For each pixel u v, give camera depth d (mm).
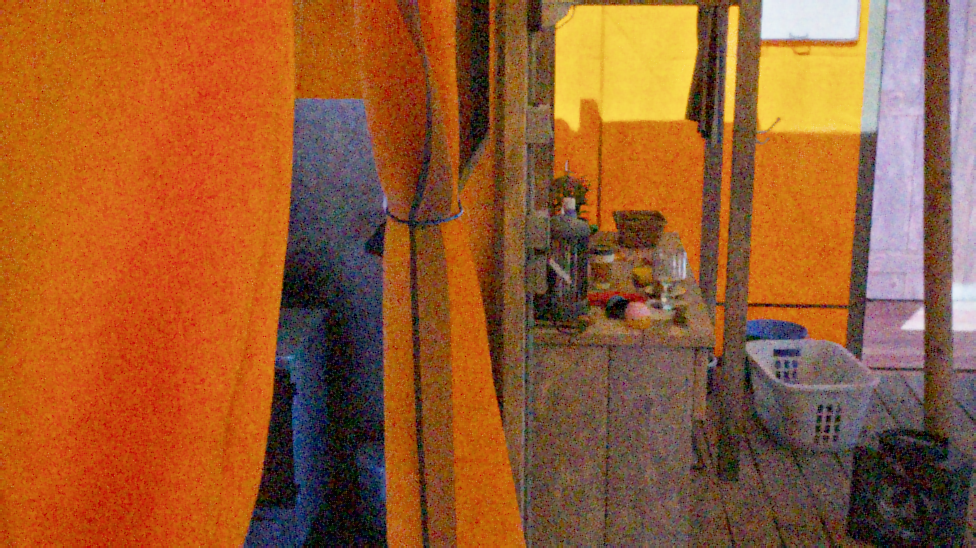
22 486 738
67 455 761
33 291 751
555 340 2863
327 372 4057
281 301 4014
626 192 5363
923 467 3645
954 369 5433
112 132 826
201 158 841
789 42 5172
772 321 5319
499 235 4377
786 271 5391
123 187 824
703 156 5301
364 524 3910
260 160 854
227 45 880
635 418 2909
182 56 870
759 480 4266
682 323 2900
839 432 4482
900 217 6510
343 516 3968
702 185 5330
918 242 6532
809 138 5255
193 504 741
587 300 2972
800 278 5393
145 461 754
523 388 2778
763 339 5070
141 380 779
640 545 2980
